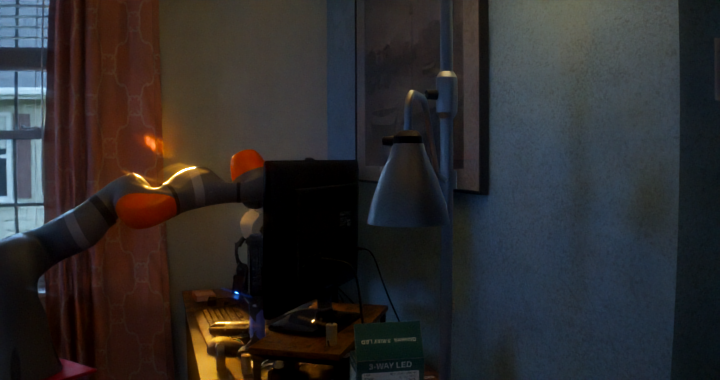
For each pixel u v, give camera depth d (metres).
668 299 0.996
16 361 1.917
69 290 2.632
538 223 1.356
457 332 1.735
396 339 1.378
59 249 1.996
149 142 2.644
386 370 1.359
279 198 1.452
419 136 0.898
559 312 1.286
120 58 2.624
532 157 1.373
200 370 1.709
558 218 1.286
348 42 2.647
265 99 2.905
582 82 1.200
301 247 1.523
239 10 2.848
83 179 2.638
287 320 1.700
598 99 1.156
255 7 2.869
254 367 1.513
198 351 1.882
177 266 2.825
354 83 2.579
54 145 2.594
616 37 1.101
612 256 1.129
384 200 0.879
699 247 0.992
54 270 2.610
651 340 1.033
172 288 2.823
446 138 1.120
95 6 2.515
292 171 1.508
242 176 2.183
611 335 1.131
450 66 1.114
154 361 2.695
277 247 1.452
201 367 1.734
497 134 1.513
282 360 1.494
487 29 1.532
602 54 1.140
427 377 1.646
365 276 2.493
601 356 1.158
